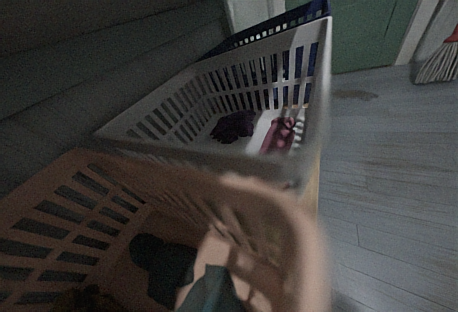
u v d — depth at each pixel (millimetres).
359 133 862
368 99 1027
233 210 305
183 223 321
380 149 753
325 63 142
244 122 407
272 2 1203
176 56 494
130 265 299
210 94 527
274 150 348
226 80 460
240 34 678
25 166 250
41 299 277
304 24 293
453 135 677
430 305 404
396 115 858
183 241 295
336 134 916
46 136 267
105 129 303
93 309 243
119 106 362
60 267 252
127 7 268
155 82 438
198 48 579
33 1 142
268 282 208
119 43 335
